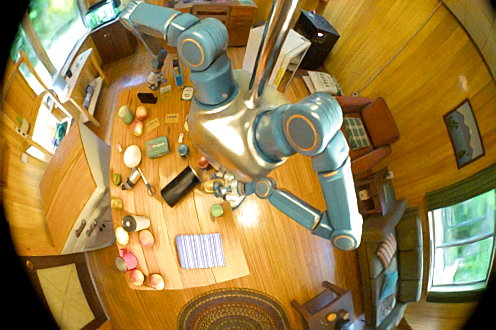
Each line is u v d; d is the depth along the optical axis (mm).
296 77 2325
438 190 860
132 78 1574
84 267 503
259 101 460
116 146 648
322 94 313
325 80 2124
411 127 1279
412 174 1301
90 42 979
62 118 660
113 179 568
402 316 716
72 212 353
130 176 592
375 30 1412
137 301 702
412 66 1079
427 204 991
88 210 464
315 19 1814
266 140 389
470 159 458
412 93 1180
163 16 271
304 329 898
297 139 316
